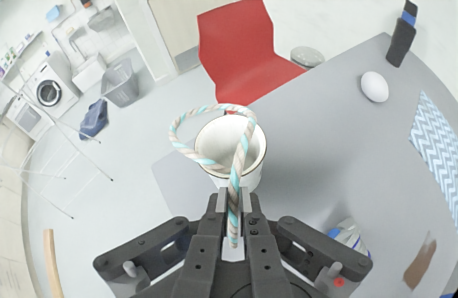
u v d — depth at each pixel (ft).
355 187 0.688
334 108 0.950
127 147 4.159
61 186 3.901
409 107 0.826
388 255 0.440
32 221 3.302
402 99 0.878
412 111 0.802
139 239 0.230
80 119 5.415
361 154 0.765
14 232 2.139
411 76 0.990
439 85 0.842
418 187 0.543
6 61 2.573
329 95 1.009
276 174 0.814
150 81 5.512
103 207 3.362
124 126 4.591
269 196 0.765
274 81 2.435
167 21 3.763
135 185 3.551
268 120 0.983
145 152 3.971
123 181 3.652
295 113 0.978
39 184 4.160
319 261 0.189
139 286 0.165
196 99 4.585
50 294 1.767
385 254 0.451
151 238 0.236
